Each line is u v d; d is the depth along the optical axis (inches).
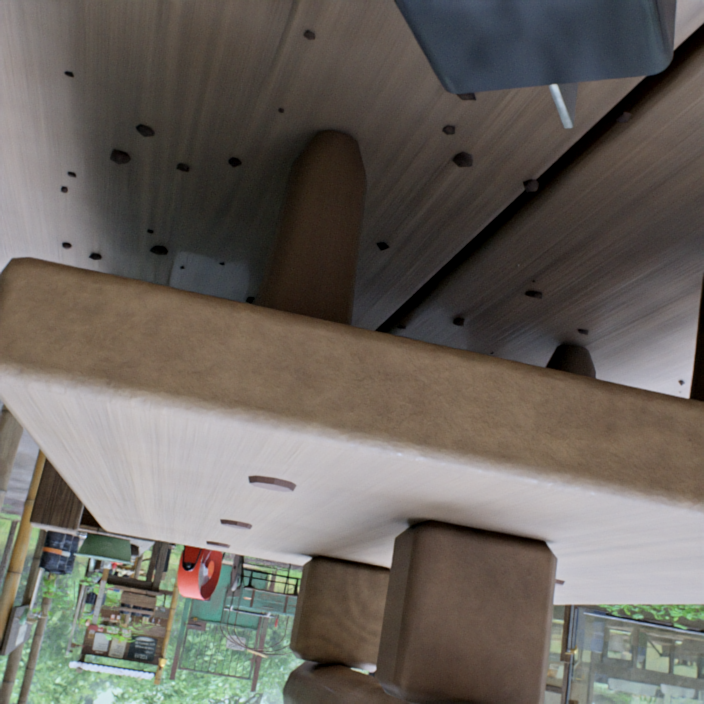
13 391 5.06
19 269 4.96
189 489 7.95
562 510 5.91
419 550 7.19
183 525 11.49
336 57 6.44
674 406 5.49
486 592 7.14
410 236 9.06
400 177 7.95
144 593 344.95
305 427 5.05
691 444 5.44
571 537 7.02
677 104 6.33
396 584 7.47
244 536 11.60
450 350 5.34
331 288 6.81
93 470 7.76
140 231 10.04
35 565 214.03
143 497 9.14
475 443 5.19
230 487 7.40
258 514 8.95
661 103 6.38
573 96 4.89
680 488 5.36
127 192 9.14
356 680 9.91
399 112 6.98
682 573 8.06
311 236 6.89
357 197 7.16
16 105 7.82
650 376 11.98
